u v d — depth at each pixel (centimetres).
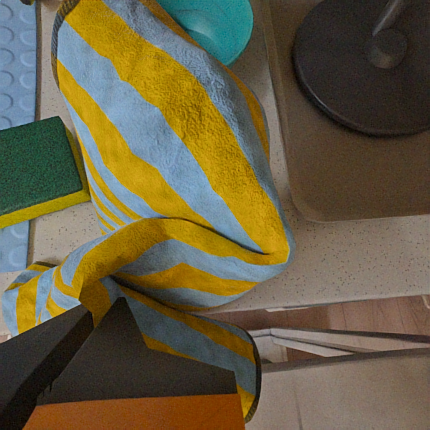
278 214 10.7
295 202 28.4
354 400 23.8
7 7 35.2
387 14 33.0
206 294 13.7
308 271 29.2
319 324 113.4
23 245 28.1
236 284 12.6
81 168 29.1
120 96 10.6
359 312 115.5
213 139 10.2
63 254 28.4
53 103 32.7
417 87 33.7
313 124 33.4
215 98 10.2
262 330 98.3
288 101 34.0
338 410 23.5
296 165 31.9
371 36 35.2
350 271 29.5
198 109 10.0
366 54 34.2
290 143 30.1
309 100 34.2
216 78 10.4
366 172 32.1
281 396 23.5
